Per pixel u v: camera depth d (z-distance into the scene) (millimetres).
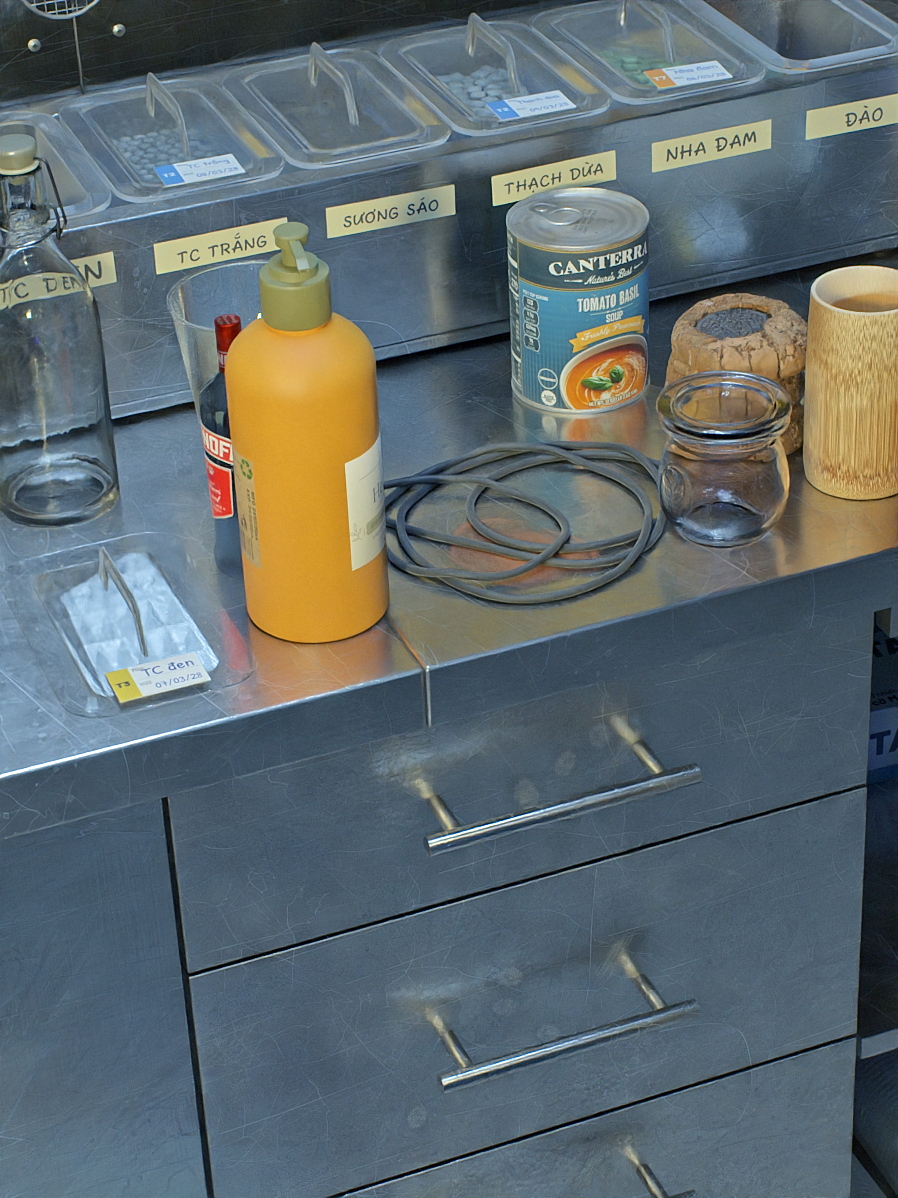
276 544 1534
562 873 1704
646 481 1702
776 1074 1857
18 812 1486
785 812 1747
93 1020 1624
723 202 1874
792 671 1694
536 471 1718
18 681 1547
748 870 1759
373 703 1539
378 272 1802
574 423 1766
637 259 1740
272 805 1597
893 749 2120
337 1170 1752
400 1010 1707
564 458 1720
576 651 1573
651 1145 1845
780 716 1708
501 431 1762
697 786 1710
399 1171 1772
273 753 1530
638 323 1764
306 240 1470
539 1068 1774
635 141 1826
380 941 1675
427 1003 1713
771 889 1774
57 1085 1637
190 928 1618
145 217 1724
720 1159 1876
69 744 1494
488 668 1556
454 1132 1773
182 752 1507
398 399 1803
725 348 1668
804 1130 1893
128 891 1589
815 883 1786
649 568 1618
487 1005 1732
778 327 1678
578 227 1750
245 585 1581
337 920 1655
